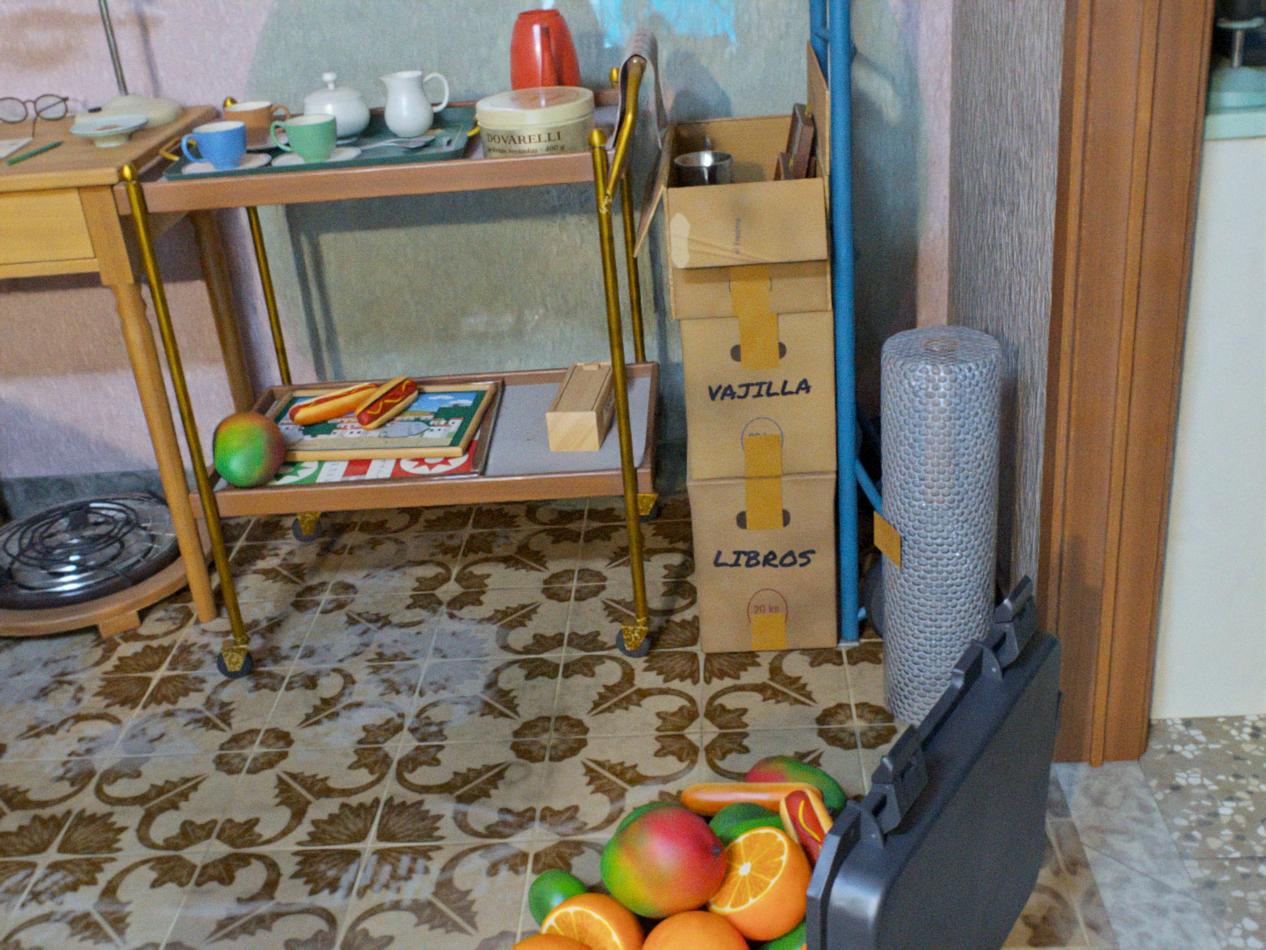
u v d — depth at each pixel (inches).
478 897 62.99
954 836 41.37
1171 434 60.60
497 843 66.17
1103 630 64.09
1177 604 67.56
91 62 88.63
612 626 82.65
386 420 82.50
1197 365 62.26
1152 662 65.70
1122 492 61.08
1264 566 66.47
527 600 86.16
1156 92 54.08
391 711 76.67
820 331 70.61
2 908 64.95
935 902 41.14
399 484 75.73
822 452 73.50
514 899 62.68
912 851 38.33
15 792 72.88
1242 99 57.57
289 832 68.15
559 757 71.73
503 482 75.39
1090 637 64.78
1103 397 59.62
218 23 87.26
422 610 86.13
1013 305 71.43
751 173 81.87
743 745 71.36
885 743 70.55
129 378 98.01
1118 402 59.24
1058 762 67.91
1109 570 62.73
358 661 81.50
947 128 88.14
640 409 84.27
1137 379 59.20
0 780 73.93
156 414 80.69
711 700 75.11
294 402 87.55
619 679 77.62
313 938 61.53
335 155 73.60
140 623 87.16
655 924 53.93
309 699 78.38
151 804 71.03
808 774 63.23
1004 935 49.43
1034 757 47.65
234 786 71.80
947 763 41.31
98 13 87.30
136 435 99.92
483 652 81.26
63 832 69.59
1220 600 67.36
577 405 79.85
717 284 69.54
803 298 69.63
